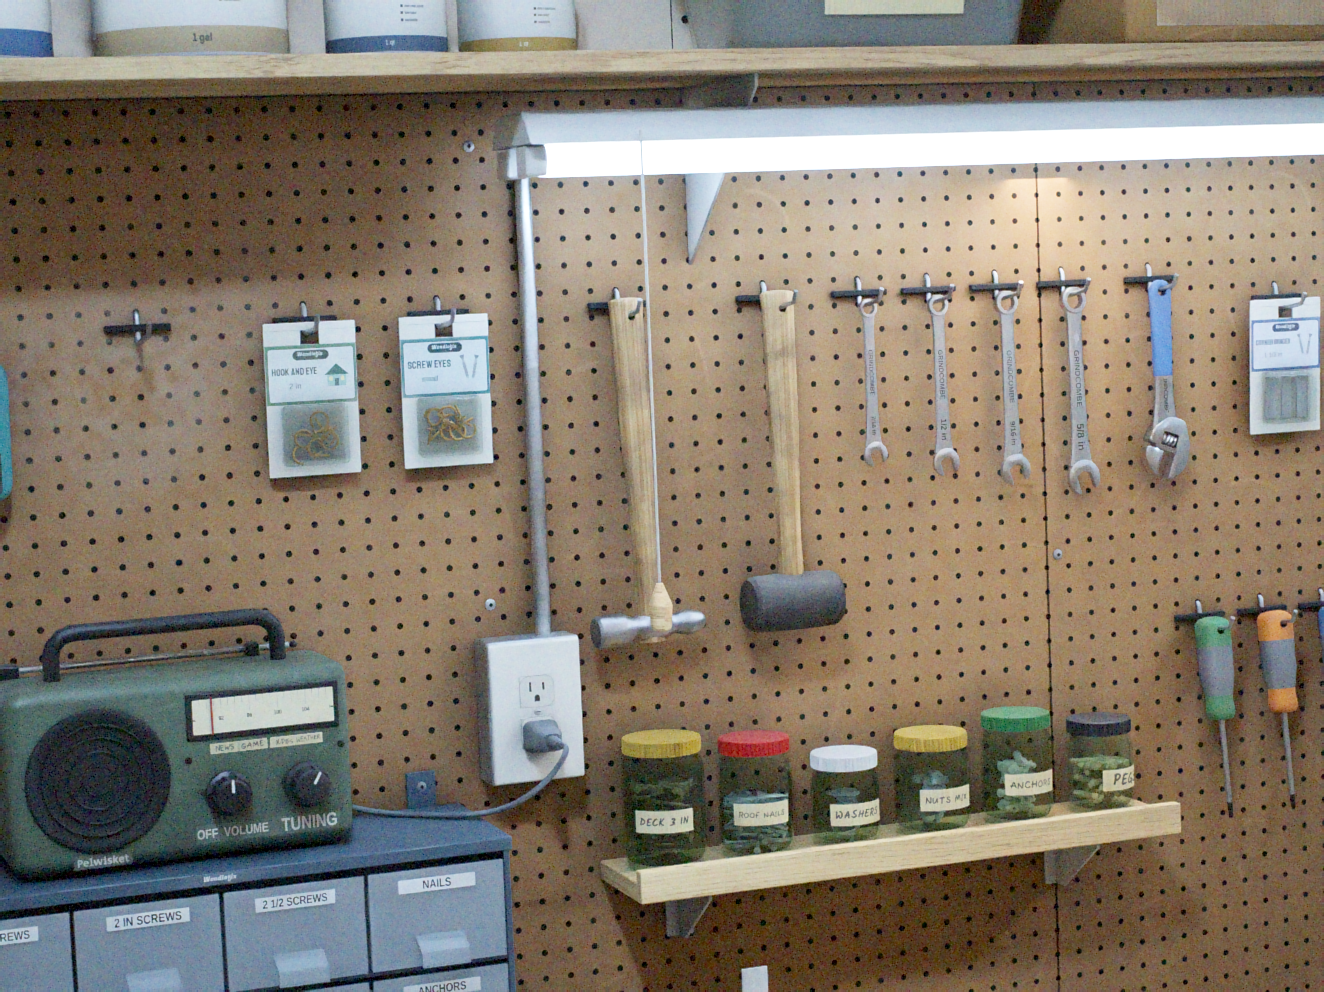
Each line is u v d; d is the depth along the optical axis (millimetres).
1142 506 2745
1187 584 2772
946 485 2664
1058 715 2729
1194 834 2797
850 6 2391
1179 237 2737
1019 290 2616
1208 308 2756
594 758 2552
